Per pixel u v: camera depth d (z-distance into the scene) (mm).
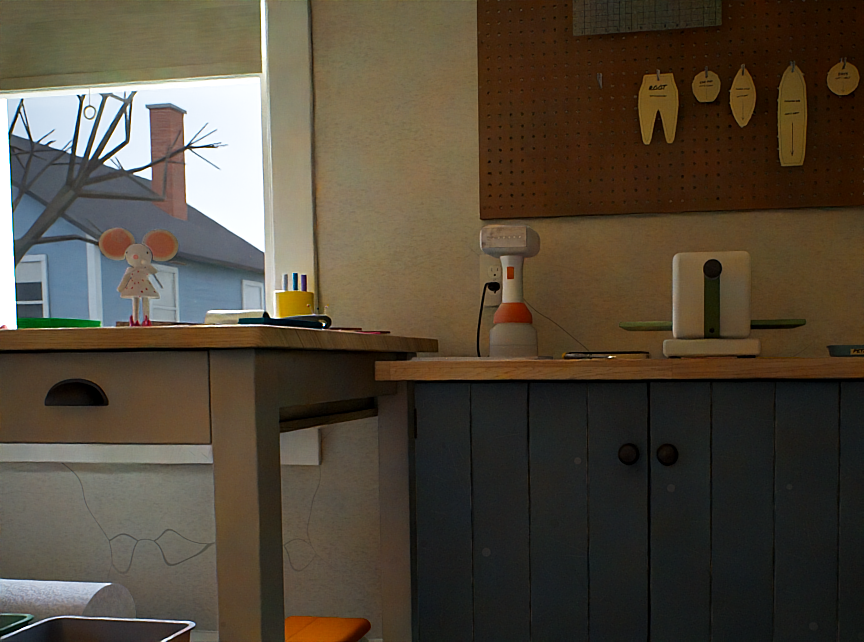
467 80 1929
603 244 1900
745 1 1801
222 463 1209
